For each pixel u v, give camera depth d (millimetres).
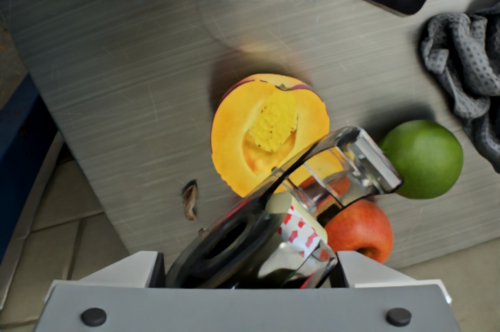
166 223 471
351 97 414
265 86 365
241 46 386
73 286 139
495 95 372
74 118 409
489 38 373
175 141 427
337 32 384
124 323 126
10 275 713
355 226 426
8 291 684
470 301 468
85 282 159
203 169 443
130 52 383
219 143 388
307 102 374
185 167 441
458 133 438
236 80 401
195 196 449
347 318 128
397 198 472
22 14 358
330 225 437
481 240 510
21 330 611
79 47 377
